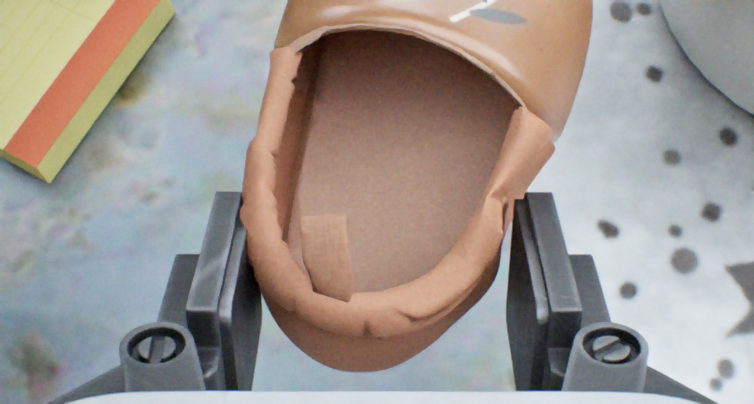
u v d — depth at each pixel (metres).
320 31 0.192
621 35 0.361
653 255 0.331
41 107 0.348
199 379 0.159
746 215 0.333
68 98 0.349
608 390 0.156
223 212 0.195
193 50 0.369
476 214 0.187
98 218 0.348
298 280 0.182
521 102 0.192
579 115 0.351
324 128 0.230
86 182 0.353
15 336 0.335
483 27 0.188
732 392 0.312
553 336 0.172
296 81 0.224
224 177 0.349
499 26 0.190
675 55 0.356
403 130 0.229
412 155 0.228
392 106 0.231
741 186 0.336
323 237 0.176
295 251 0.223
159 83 0.365
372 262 0.225
